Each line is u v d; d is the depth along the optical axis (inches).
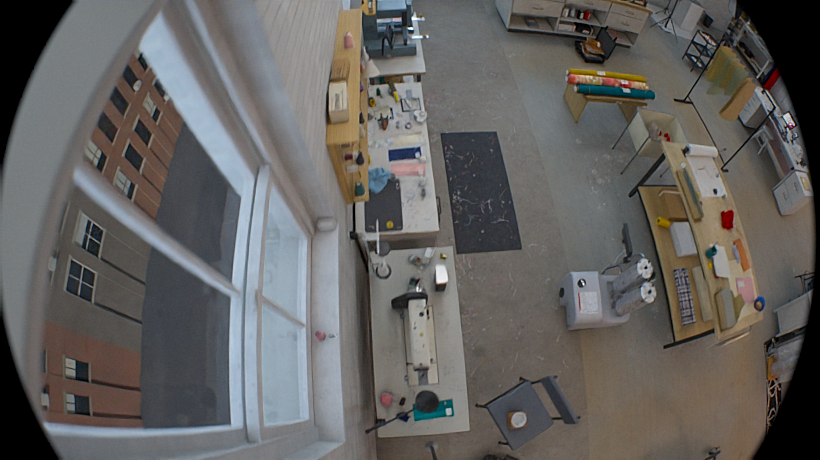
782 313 103.32
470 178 141.08
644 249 128.37
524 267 127.25
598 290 108.54
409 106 115.45
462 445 104.81
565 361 113.91
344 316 76.62
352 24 83.20
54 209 10.07
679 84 169.12
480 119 152.73
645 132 119.15
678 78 171.52
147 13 15.05
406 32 120.09
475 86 160.71
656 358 111.40
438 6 189.23
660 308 118.76
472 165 143.36
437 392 84.48
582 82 135.95
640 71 170.68
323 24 65.42
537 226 133.13
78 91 10.95
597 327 116.38
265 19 32.89
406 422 81.77
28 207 8.45
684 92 166.44
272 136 49.95
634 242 129.65
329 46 72.78
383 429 81.16
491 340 117.96
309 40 53.99
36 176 8.87
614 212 134.86
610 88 133.70
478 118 152.95
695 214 92.96
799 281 115.98
